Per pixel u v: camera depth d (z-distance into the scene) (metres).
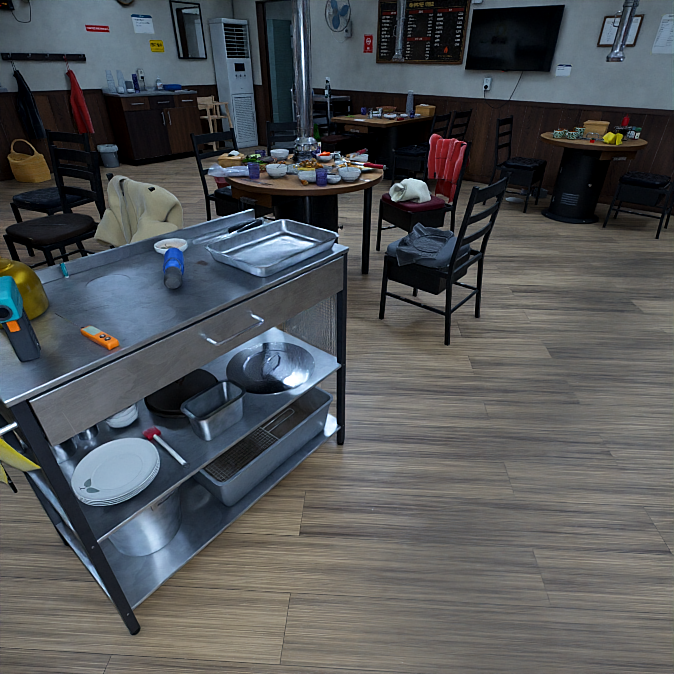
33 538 1.406
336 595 1.267
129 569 1.214
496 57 4.816
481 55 4.901
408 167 4.975
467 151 3.028
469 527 1.457
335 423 1.710
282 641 1.166
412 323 2.582
